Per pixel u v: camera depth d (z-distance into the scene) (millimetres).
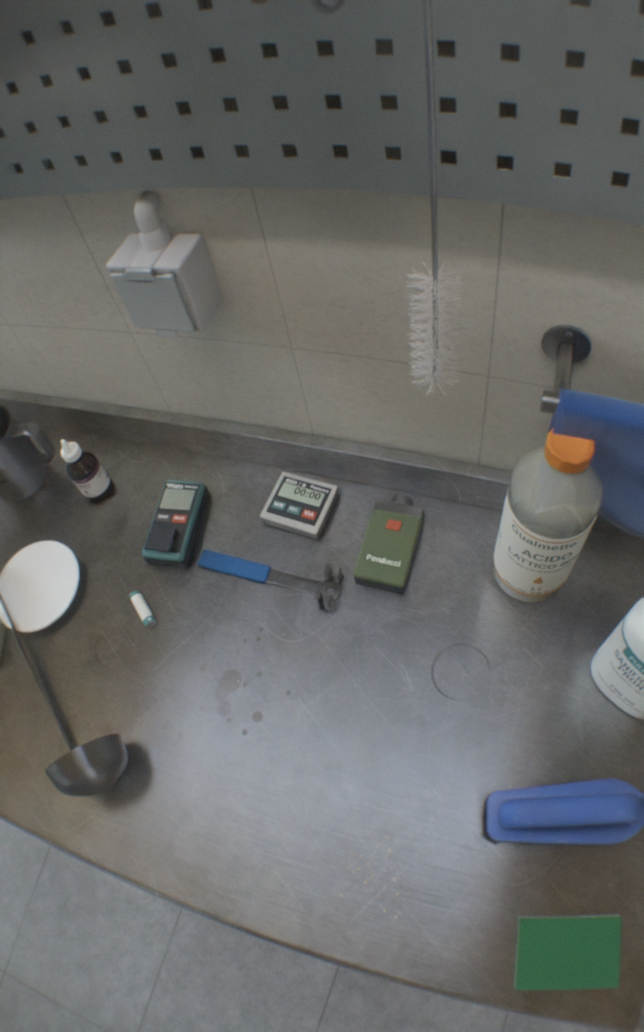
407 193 404
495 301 488
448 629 661
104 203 512
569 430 473
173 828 594
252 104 373
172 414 789
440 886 534
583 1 266
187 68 357
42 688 672
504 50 309
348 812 582
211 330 633
